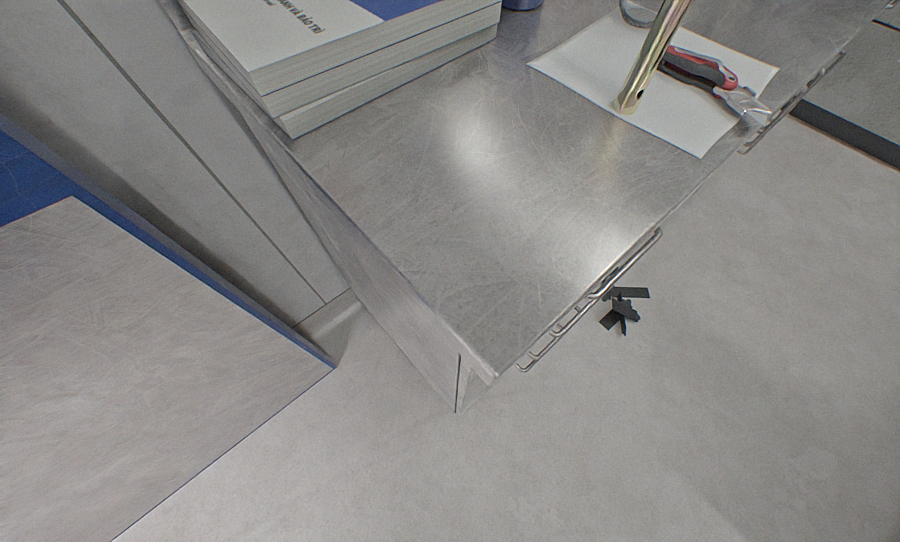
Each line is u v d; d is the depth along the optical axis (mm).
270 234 755
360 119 348
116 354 502
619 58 413
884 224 1467
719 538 923
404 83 377
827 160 1649
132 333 496
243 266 765
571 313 1226
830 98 1627
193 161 547
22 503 576
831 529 940
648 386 1110
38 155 307
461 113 357
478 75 390
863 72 1504
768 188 1549
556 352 1156
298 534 900
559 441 1025
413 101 364
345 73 325
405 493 951
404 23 329
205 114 514
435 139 337
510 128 348
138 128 471
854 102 1577
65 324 422
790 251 1385
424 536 906
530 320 249
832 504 968
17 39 354
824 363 1164
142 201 537
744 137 352
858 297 1292
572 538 913
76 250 375
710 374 1135
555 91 380
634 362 1147
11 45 354
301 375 965
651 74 326
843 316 1252
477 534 911
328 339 1155
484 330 244
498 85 382
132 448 675
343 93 334
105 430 592
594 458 1006
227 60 325
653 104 372
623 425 1052
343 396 1069
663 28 291
